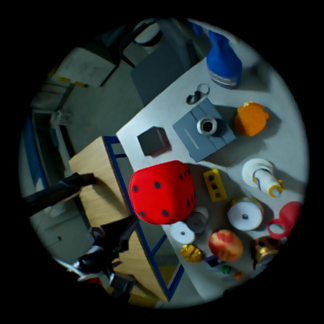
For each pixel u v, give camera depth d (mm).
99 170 564
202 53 774
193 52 438
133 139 482
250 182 317
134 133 476
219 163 358
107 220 594
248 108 284
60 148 2110
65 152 2058
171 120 404
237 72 236
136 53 1409
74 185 476
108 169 535
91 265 228
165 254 1644
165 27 444
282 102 243
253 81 288
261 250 298
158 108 418
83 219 2336
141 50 1374
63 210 1671
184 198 290
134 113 1540
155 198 290
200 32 186
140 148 474
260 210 297
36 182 1731
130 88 1516
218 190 350
